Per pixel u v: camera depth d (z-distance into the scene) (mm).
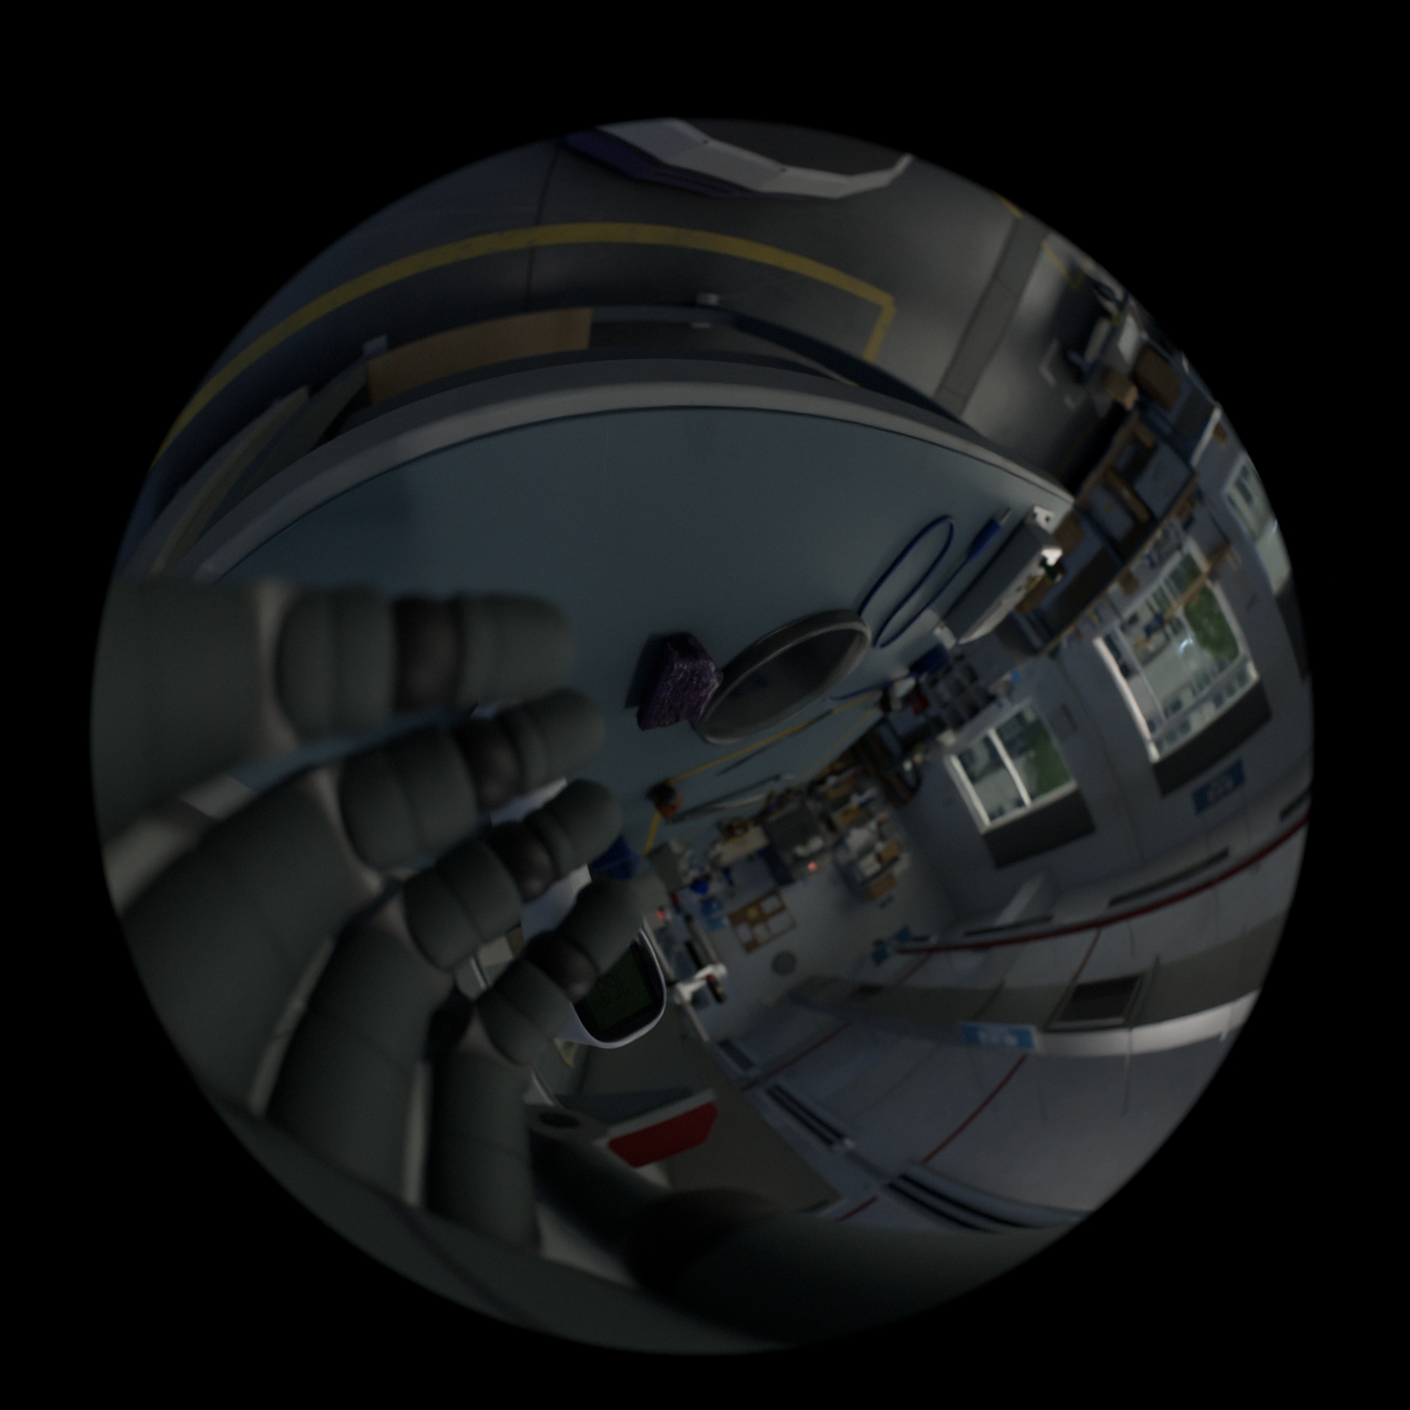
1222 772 826
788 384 103
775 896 4766
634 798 403
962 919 4727
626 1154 315
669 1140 337
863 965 4535
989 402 928
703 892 1773
